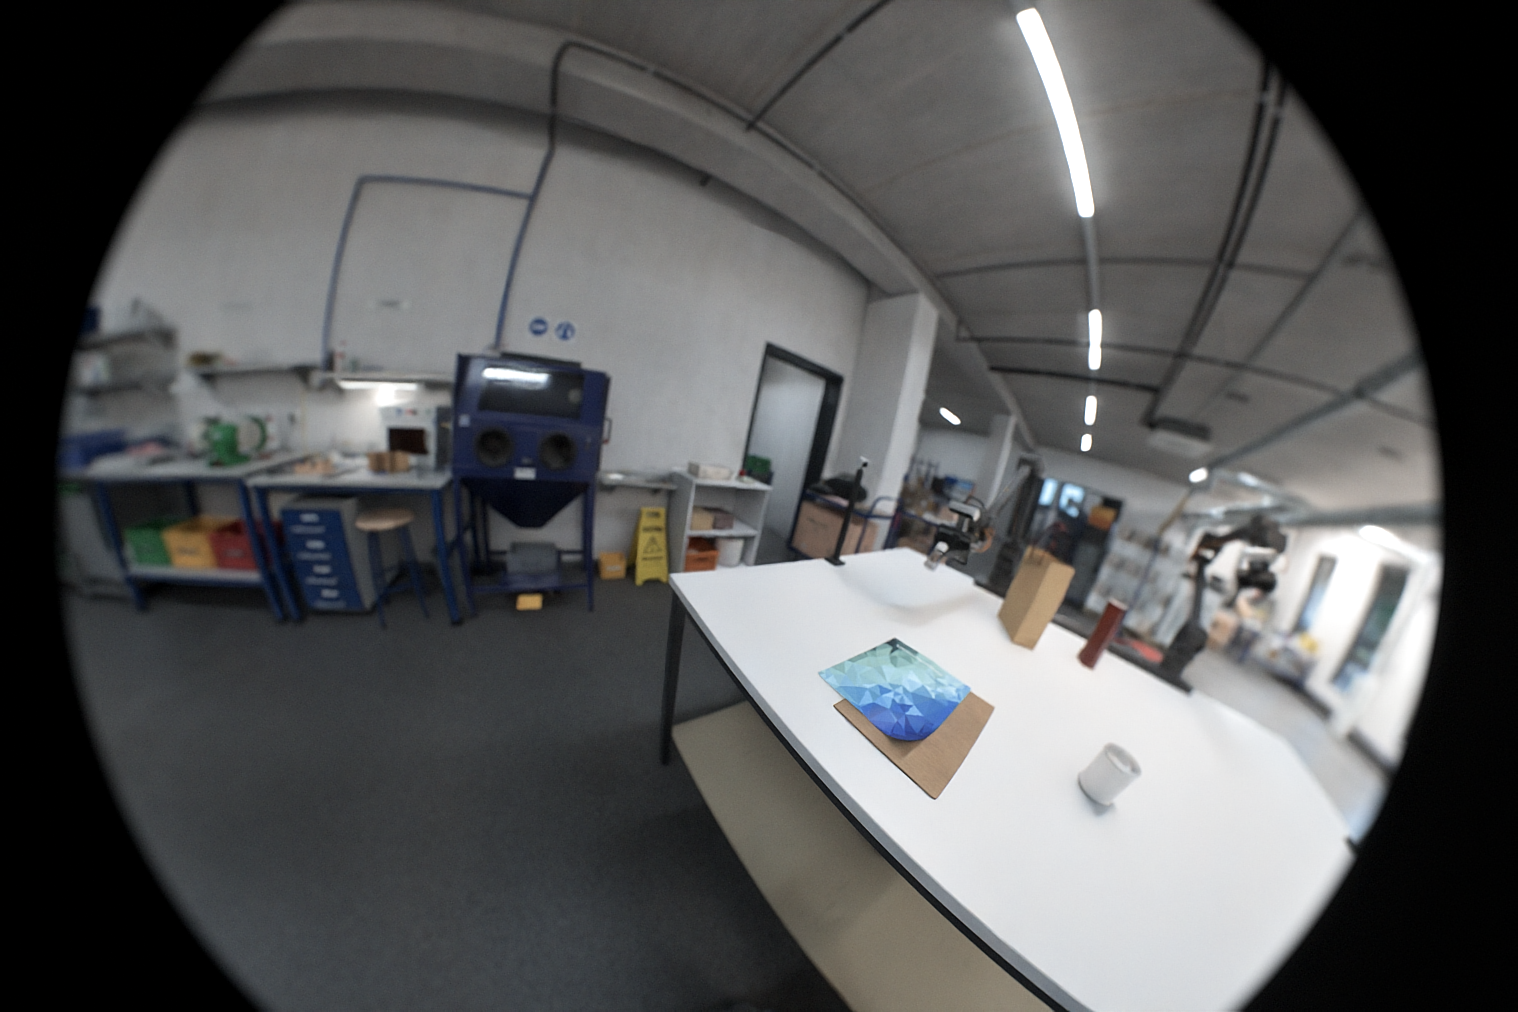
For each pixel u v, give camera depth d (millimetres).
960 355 3543
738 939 437
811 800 763
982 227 1516
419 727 714
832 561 1068
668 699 866
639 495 2427
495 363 1191
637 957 345
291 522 656
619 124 989
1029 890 136
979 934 117
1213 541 409
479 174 941
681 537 2288
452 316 1265
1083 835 173
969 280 2252
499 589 1455
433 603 1360
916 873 195
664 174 1538
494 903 346
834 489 3046
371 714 633
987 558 5588
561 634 1541
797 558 3554
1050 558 731
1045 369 3248
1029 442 6775
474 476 1227
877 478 3001
